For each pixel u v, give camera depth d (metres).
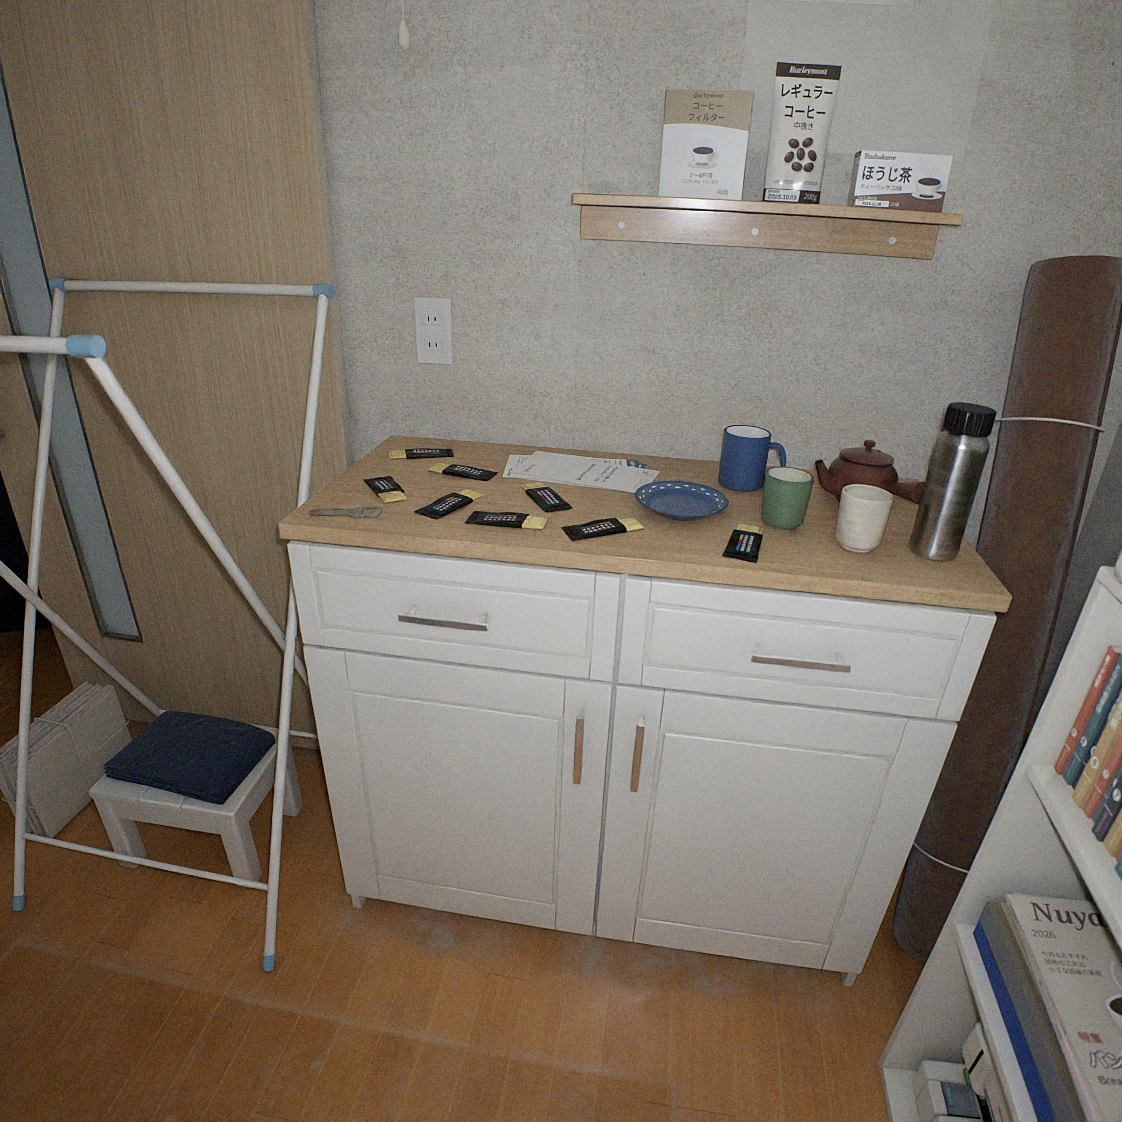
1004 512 1.112
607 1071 1.144
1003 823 0.873
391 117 1.164
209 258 1.272
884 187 1.018
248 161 1.185
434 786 1.188
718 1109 1.093
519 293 1.263
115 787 1.373
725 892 1.194
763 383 1.266
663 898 1.224
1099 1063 0.696
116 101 1.170
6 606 1.970
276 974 1.271
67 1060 1.106
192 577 1.609
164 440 1.459
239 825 1.360
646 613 0.974
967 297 1.148
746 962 1.327
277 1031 1.178
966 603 0.900
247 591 1.139
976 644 0.916
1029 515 1.080
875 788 1.046
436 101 1.143
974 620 0.901
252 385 1.372
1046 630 1.120
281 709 1.259
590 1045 1.182
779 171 1.040
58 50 1.144
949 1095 1.025
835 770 1.042
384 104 1.157
